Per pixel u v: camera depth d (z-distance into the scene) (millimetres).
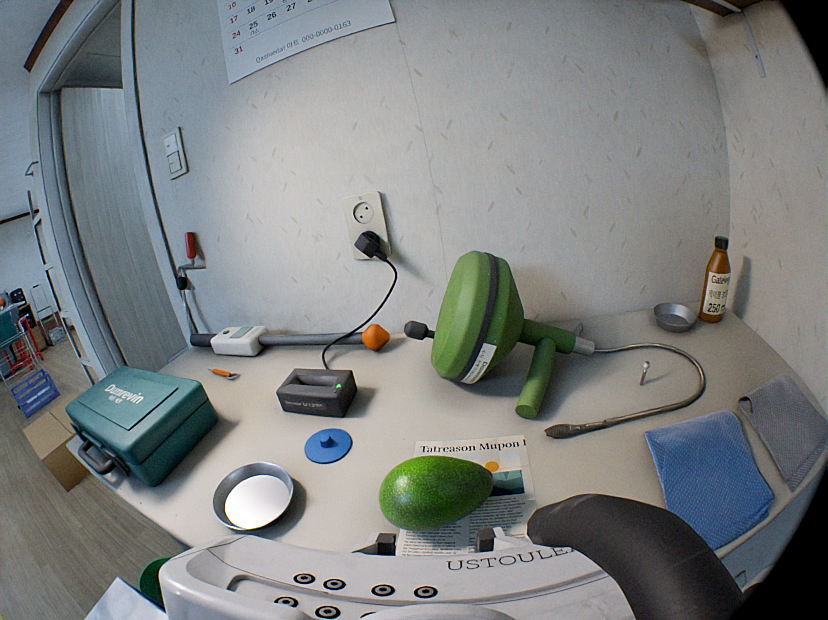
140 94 627
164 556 636
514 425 307
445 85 440
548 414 303
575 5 301
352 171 542
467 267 357
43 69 759
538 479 228
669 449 158
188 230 713
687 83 258
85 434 323
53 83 829
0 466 901
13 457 1033
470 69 417
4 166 1585
